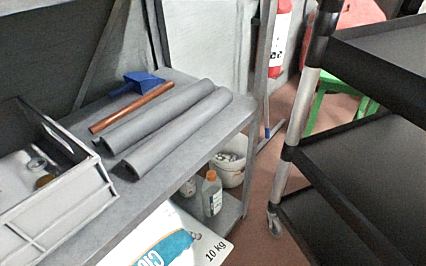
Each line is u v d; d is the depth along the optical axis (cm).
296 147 69.1
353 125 78.3
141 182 47.2
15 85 53.7
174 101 59.1
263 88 62.2
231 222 98.5
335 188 58.7
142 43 74.9
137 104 64.5
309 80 54.4
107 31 63.3
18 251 32.2
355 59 43.7
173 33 83.1
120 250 70.3
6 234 30.5
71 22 57.0
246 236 102.2
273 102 175.6
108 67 69.4
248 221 107.3
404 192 59.7
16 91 54.3
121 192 45.6
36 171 48.2
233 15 105.6
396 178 62.9
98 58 64.4
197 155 52.3
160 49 79.7
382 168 65.5
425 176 63.2
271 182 122.8
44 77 57.5
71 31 57.8
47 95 59.8
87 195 38.3
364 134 75.8
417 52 46.8
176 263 79.0
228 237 102.1
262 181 123.4
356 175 63.9
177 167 49.9
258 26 125.7
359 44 50.3
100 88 70.3
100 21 62.2
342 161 67.6
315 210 91.0
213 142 55.3
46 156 51.3
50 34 54.7
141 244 72.6
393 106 39.8
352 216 56.1
